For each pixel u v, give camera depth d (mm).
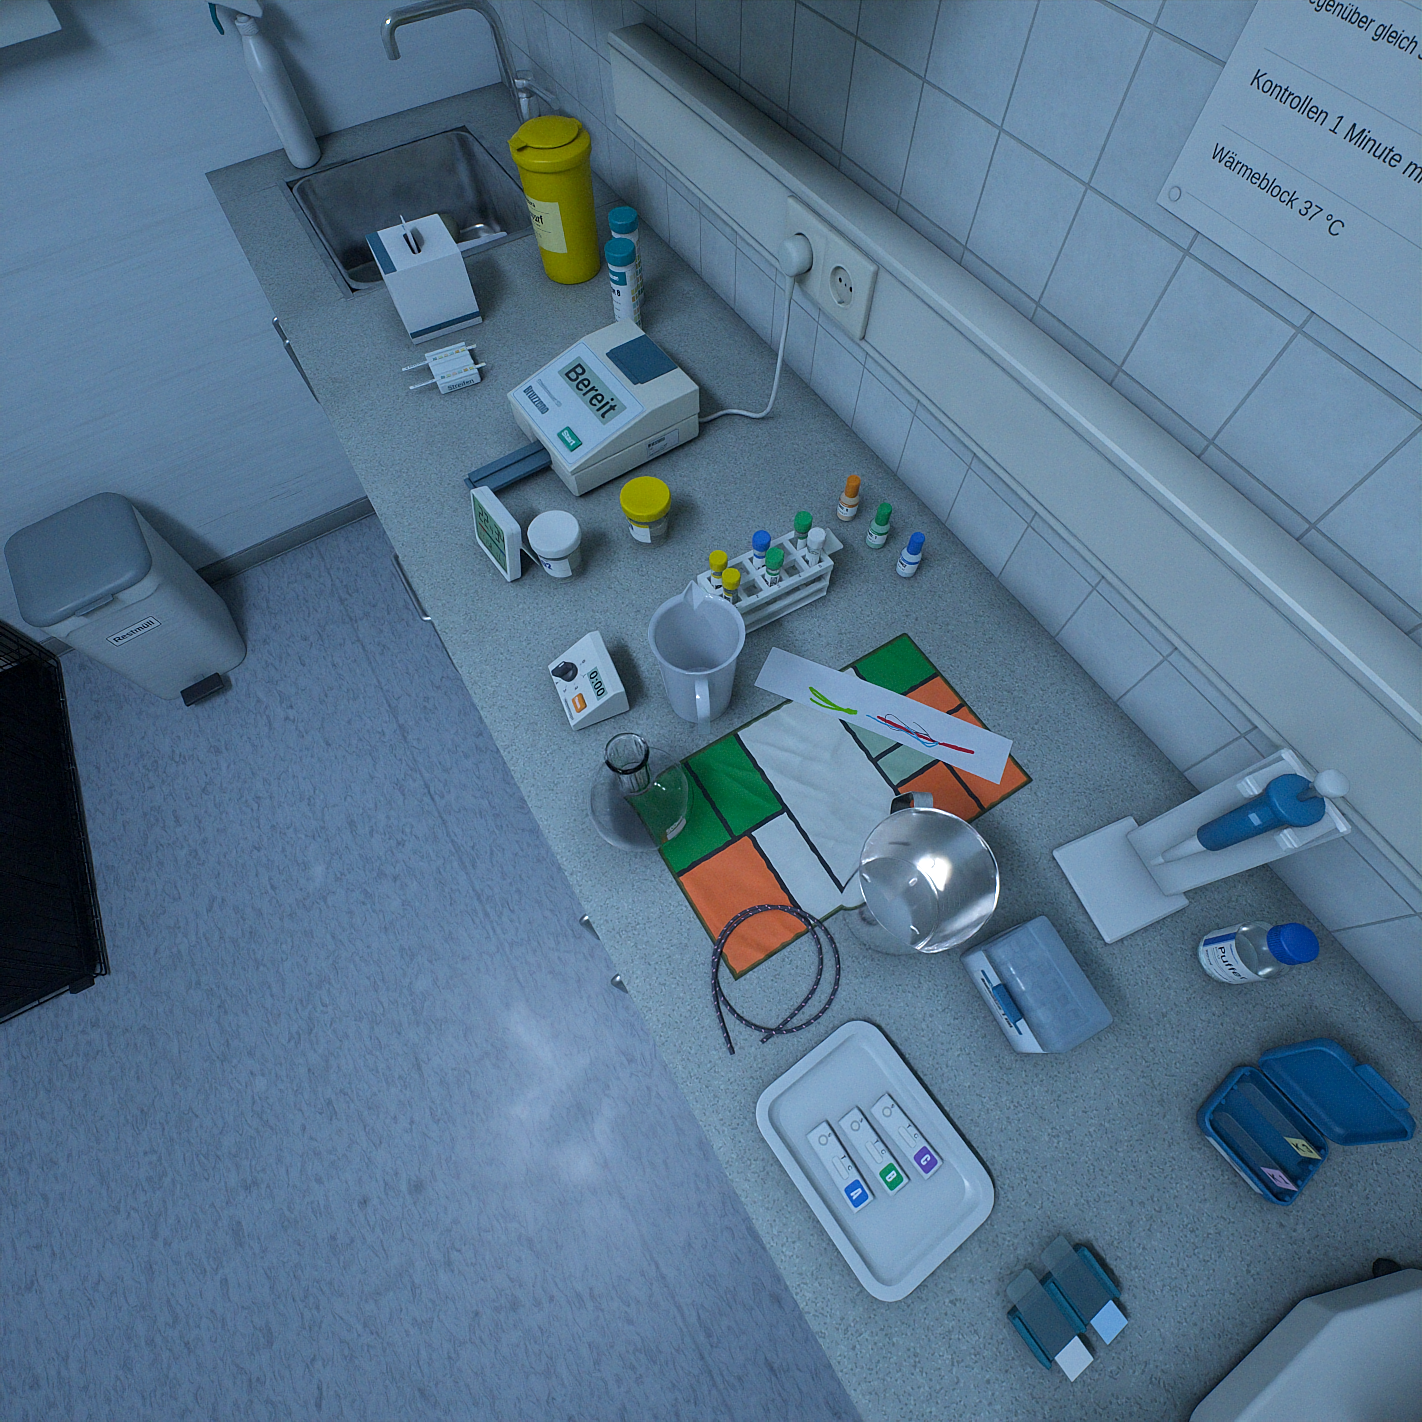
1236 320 492
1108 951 669
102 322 1360
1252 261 463
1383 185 386
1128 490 577
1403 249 392
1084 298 584
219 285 1423
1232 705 652
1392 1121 543
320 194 1283
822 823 725
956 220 654
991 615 836
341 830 1645
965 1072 625
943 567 866
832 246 725
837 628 828
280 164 1276
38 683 1742
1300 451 497
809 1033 639
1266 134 421
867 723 773
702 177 880
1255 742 649
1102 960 666
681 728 772
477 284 1110
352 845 1630
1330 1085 573
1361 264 413
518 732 770
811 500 912
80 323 1341
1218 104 434
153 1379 1199
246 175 1262
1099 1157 595
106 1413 1176
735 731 769
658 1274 1278
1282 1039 634
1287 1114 602
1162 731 744
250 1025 1460
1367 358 435
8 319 1273
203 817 1658
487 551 864
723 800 735
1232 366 509
